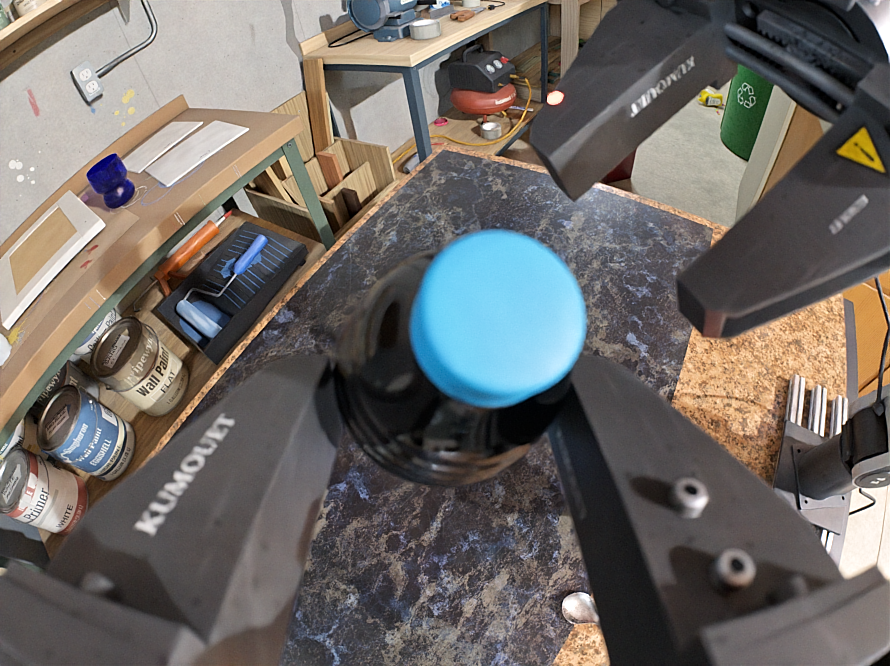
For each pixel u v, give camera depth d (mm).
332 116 1498
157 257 668
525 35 2529
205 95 1062
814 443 405
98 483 754
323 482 90
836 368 481
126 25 739
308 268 1073
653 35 96
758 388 495
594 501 70
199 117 932
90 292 547
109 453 725
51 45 594
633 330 585
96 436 691
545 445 504
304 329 668
